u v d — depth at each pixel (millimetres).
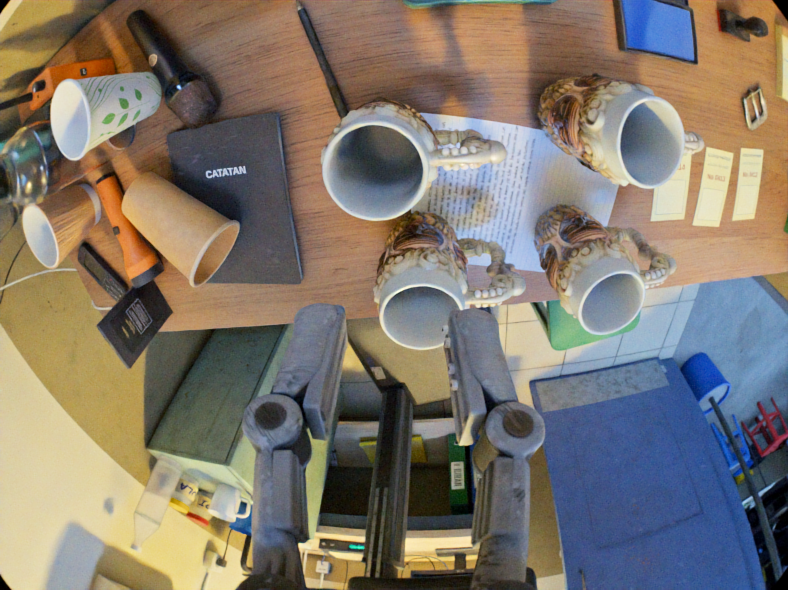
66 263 576
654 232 353
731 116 241
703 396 1249
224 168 344
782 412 1892
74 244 346
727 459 1571
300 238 404
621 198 337
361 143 324
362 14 256
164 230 311
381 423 1135
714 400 1252
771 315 1228
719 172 287
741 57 190
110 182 343
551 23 241
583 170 326
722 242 341
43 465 411
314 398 69
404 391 1244
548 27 244
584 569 796
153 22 244
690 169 297
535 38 253
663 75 243
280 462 57
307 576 1265
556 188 342
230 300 468
